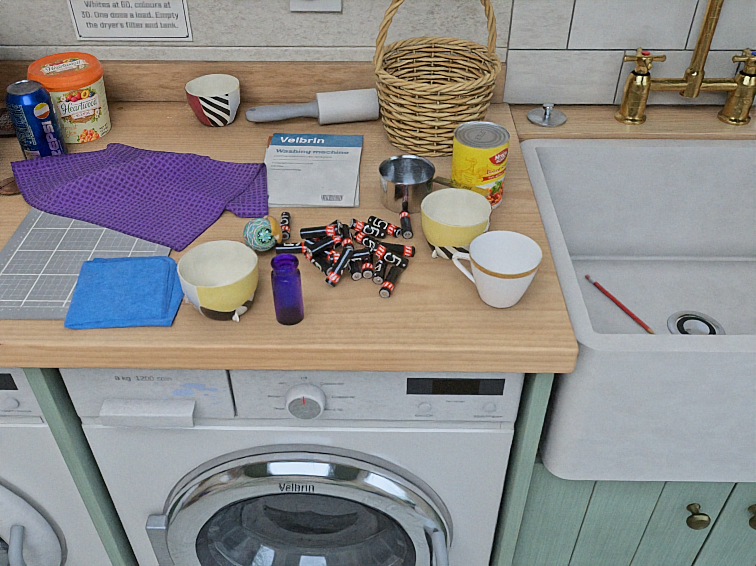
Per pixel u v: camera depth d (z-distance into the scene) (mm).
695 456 942
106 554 1190
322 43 1226
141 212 990
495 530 1174
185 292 798
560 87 1254
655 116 1250
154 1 1180
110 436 991
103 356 808
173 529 1059
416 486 1036
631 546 1151
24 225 971
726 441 920
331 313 835
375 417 950
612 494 1061
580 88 1255
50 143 1073
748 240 1299
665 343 824
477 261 850
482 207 921
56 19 1208
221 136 1175
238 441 993
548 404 959
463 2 1179
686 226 1283
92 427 980
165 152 1129
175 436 989
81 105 1118
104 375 906
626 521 1105
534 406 902
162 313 824
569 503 1077
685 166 1207
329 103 1172
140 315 819
